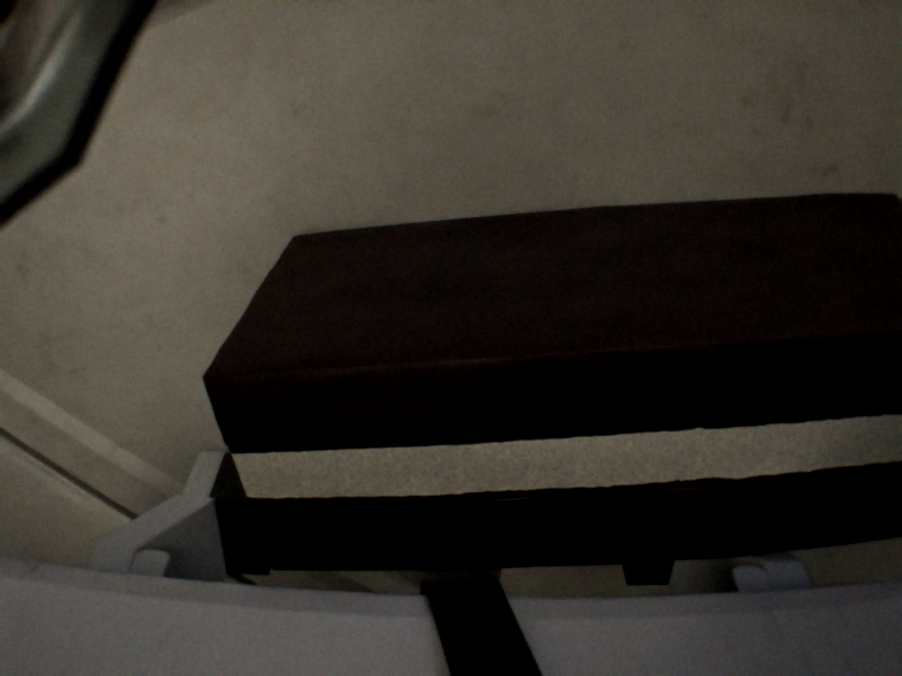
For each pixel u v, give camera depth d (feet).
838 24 0.445
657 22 0.465
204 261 0.584
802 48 0.457
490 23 0.479
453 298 0.447
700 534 0.431
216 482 0.498
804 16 0.447
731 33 0.461
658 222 0.492
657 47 0.473
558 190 0.527
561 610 0.374
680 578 0.502
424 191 0.539
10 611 0.343
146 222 0.574
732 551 0.435
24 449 0.710
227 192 0.556
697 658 0.344
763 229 0.467
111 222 0.578
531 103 0.502
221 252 0.579
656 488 0.419
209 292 0.597
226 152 0.541
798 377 0.376
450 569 0.463
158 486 0.690
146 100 0.528
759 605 0.373
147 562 0.422
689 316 0.395
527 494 0.431
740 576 0.428
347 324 0.439
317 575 0.716
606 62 0.482
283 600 0.372
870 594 0.376
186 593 0.370
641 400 0.393
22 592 0.355
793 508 0.415
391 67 0.501
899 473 0.397
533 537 0.445
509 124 0.510
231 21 0.495
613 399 0.395
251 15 0.492
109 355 0.637
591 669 0.340
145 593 0.366
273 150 0.537
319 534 0.462
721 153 0.500
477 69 0.495
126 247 0.586
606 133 0.505
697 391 0.387
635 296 0.420
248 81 0.515
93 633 0.339
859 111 0.470
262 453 0.439
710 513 0.423
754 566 0.436
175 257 0.586
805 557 0.652
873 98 0.464
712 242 0.463
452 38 0.487
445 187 0.536
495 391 0.400
